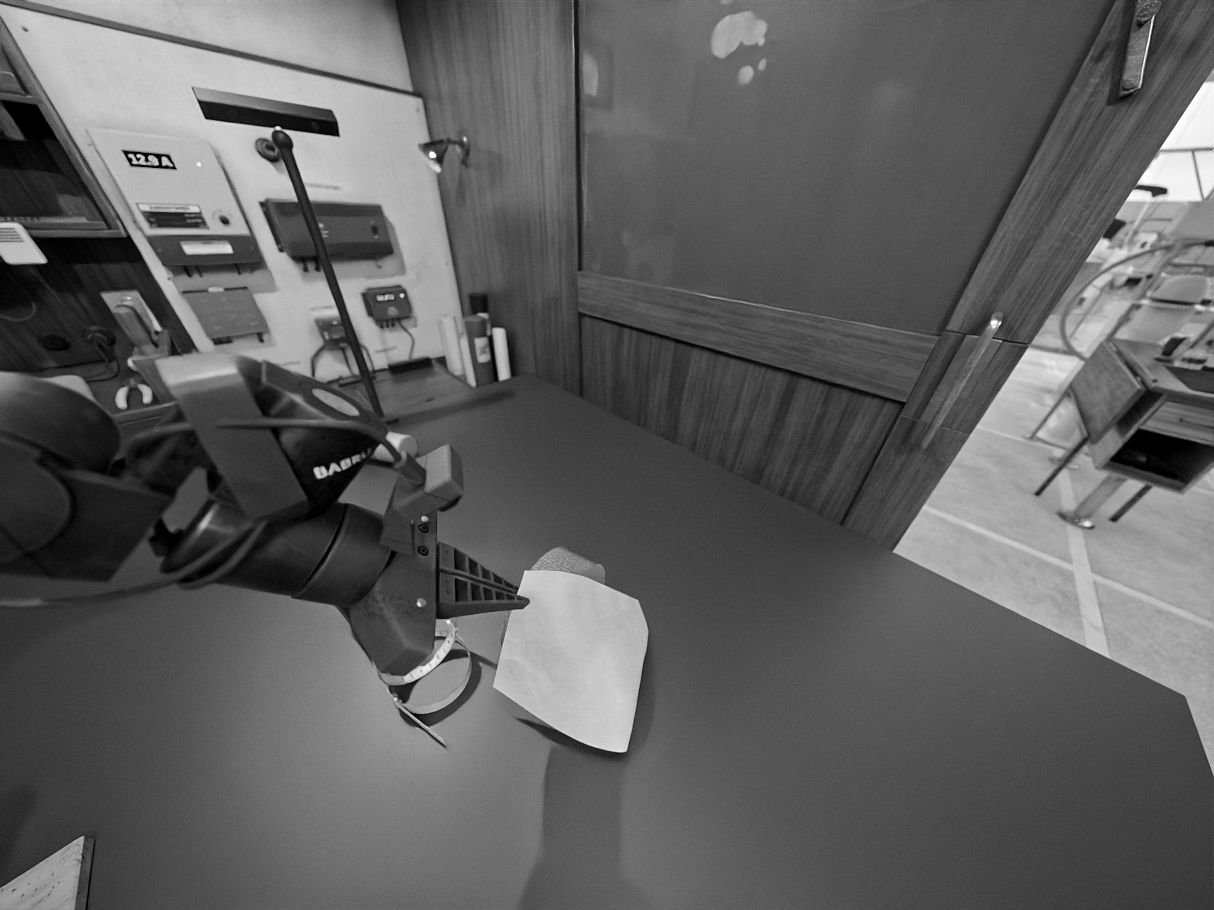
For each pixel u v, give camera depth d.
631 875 0.284
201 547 0.164
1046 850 0.303
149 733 0.347
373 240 1.341
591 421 0.905
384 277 1.467
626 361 1.040
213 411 0.148
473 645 0.429
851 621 0.473
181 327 1.181
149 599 0.463
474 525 0.592
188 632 0.429
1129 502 1.789
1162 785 0.342
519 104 1.024
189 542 0.161
